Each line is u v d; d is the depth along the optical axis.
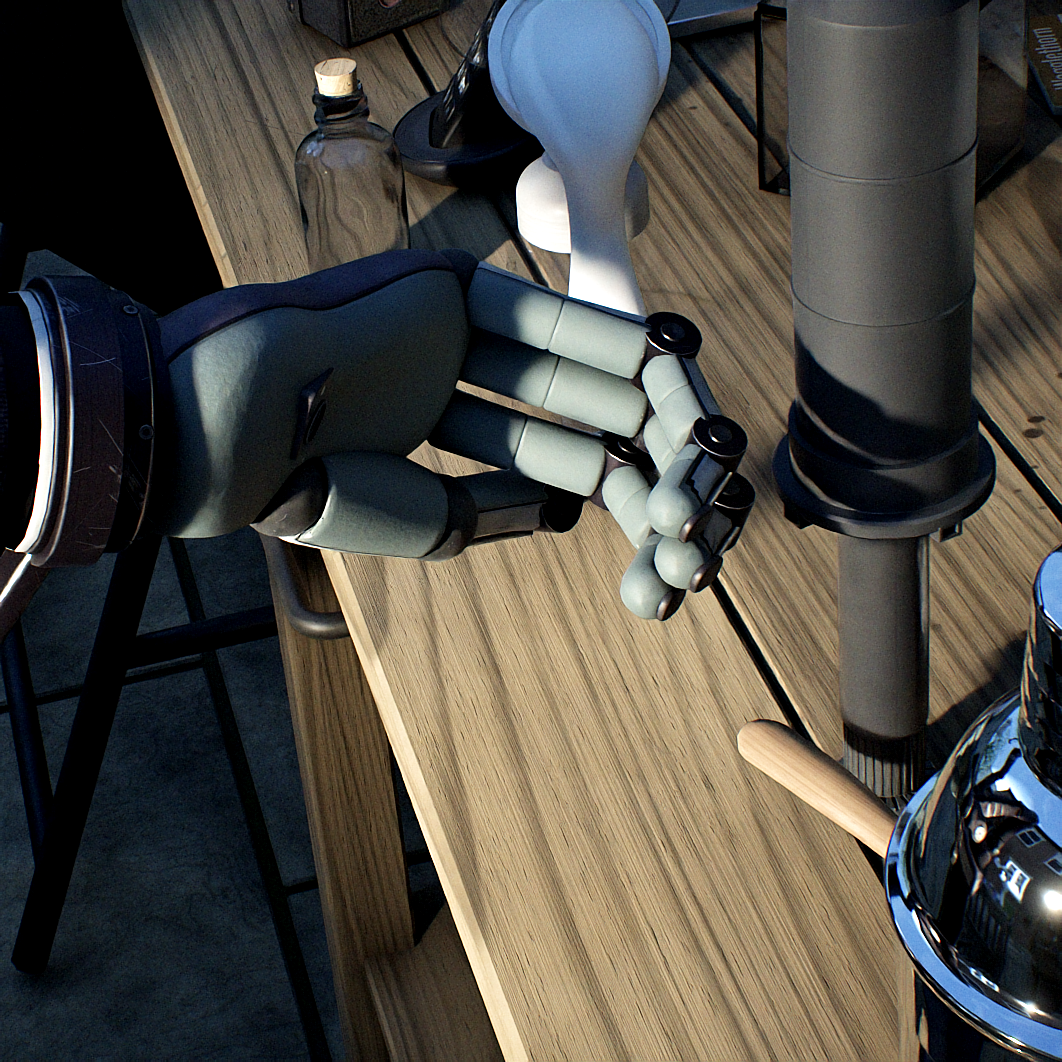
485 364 0.661
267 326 0.595
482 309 0.646
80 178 1.702
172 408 0.585
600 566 0.854
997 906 0.444
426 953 1.589
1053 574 0.438
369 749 1.508
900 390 0.651
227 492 0.603
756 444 0.903
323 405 0.619
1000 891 0.444
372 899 1.568
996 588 0.823
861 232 0.629
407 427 0.654
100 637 1.832
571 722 0.792
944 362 0.651
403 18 1.205
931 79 0.607
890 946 0.703
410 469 0.655
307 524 0.632
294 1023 1.914
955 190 0.627
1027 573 0.828
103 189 1.710
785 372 0.938
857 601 0.703
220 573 2.382
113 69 1.668
